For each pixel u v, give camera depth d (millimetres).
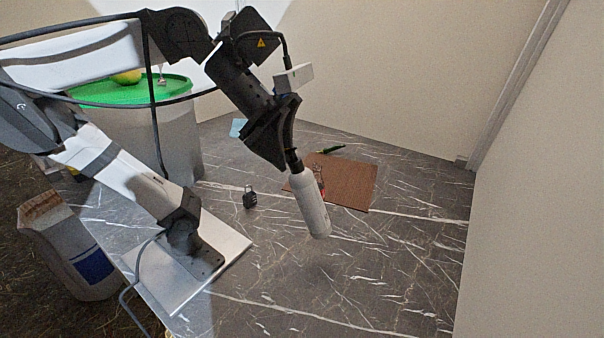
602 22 349
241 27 331
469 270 482
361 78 1016
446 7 755
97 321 1170
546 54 590
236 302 468
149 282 487
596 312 165
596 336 158
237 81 349
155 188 427
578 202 233
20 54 278
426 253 572
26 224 1016
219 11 1134
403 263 548
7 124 298
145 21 281
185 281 490
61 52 290
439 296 484
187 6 1012
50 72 296
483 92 795
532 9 652
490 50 739
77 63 300
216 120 1284
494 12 698
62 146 339
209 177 829
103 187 772
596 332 159
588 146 256
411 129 987
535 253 271
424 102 913
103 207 692
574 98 336
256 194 753
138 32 293
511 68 729
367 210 692
